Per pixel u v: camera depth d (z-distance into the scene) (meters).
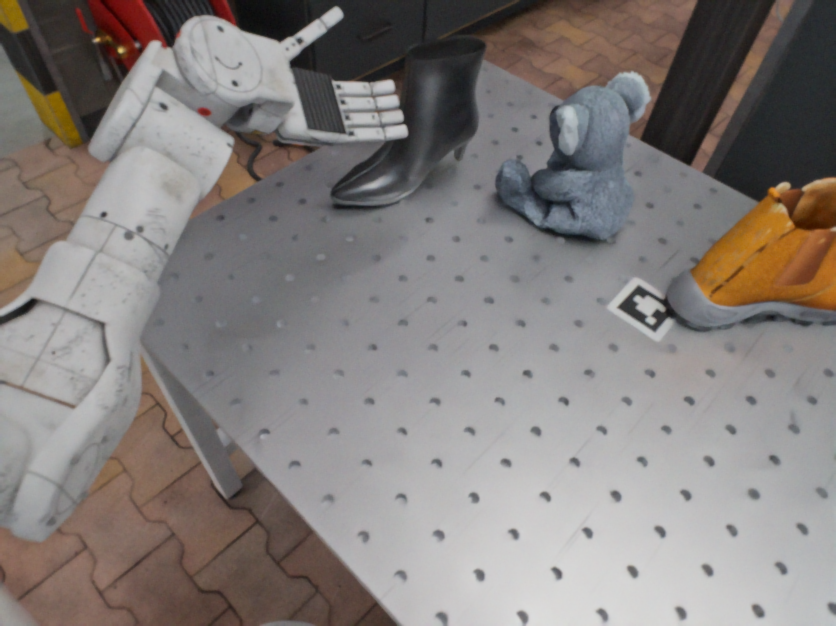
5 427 0.373
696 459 0.635
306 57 1.986
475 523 0.582
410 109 0.787
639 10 2.830
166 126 0.496
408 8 2.139
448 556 0.562
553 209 0.815
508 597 0.542
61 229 1.781
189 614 1.163
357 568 0.552
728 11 1.016
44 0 1.707
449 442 0.634
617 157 0.767
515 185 0.829
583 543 0.575
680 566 0.566
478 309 0.747
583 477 0.616
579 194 0.783
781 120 1.026
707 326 0.732
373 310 0.738
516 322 0.742
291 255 0.789
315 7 1.844
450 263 0.793
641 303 0.765
